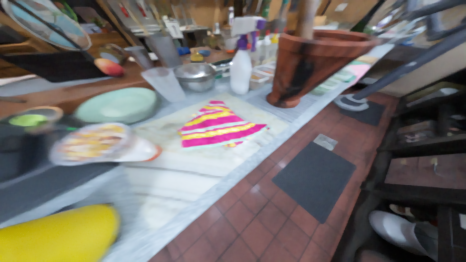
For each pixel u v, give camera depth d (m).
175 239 0.717
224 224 0.767
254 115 0.338
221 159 0.240
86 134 0.152
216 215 0.800
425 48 1.271
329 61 0.186
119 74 0.379
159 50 0.370
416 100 1.515
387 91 1.893
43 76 0.338
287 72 0.239
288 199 0.869
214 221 0.778
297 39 0.180
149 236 0.161
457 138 0.742
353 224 0.741
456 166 0.663
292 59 0.209
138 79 0.392
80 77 0.370
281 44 0.208
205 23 1.824
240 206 0.837
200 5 1.615
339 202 0.857
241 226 0.761
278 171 1.015
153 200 0.189
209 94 0.418
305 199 0.865
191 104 0.375
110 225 0.151
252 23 0.212
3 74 0.901
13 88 0.341
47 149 0.165
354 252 0.636
